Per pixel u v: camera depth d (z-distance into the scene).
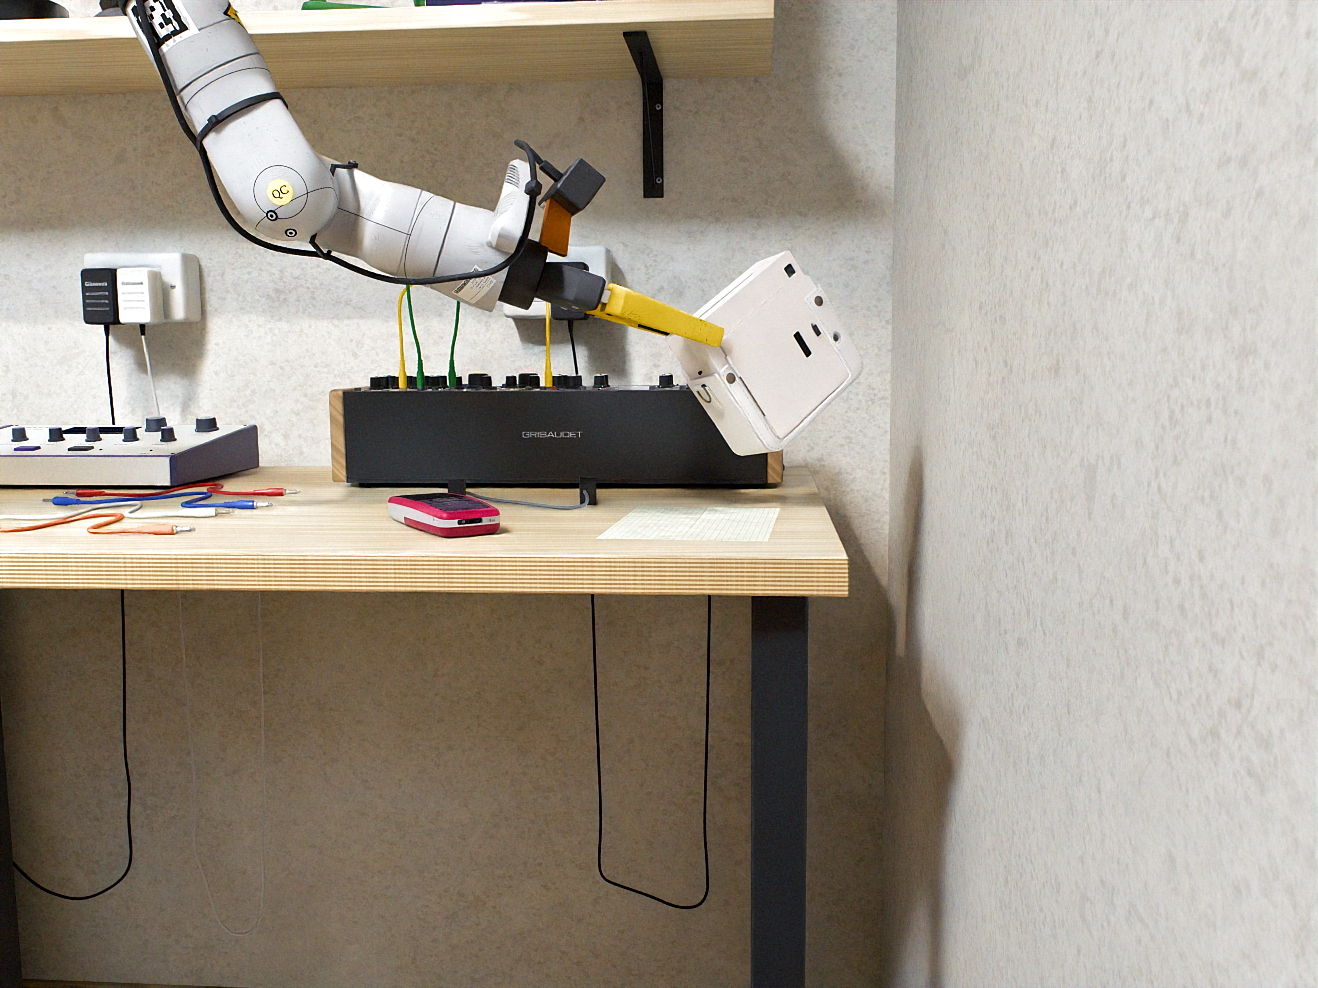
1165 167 0.460
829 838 1.465
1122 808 0.511
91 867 1.555
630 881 1.494
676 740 1.466
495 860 1.506
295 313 1.441
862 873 1.467
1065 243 0.608
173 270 1.402
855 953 1.481
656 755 1.471
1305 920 0.341
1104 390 0.539
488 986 1.528
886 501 1.408
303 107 1.409
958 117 0.930
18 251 1.460
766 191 1.376
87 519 0.972
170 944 1.559
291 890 1.535
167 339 1.458
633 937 1.503
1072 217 0.595
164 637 1.507
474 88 1.390
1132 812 0.498
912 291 1.201
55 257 1.457
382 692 1.491
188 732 1.480
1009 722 0.738
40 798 1.549
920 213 1.144
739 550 0.798
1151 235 0.476
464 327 1.425
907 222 1.242
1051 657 0.634
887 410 1.395
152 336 1.459
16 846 1.560
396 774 1.503
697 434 1.145
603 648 1.460
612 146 1.384
